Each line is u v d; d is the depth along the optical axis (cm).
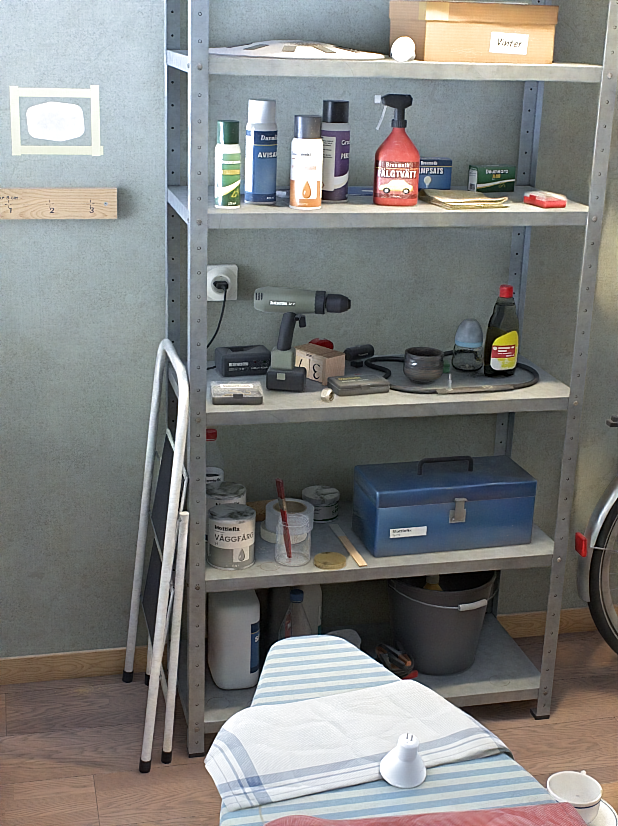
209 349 299.0
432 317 310.2
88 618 313.7
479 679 305.7
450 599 296.6
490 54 259.3
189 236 248.2
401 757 129.9
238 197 254.1
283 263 296.7
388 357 302.5
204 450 262.4
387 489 282.5
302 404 267.5
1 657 311.4
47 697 308.1
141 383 297.7
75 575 309.2
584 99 301.7
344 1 280.8
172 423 301.0
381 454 318.8
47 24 267.5
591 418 330.2
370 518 286.9
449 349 314.1
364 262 301.4
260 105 254.3
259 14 277.3
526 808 126.6
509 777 132.6
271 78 282.4
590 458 334.0
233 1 275.1
